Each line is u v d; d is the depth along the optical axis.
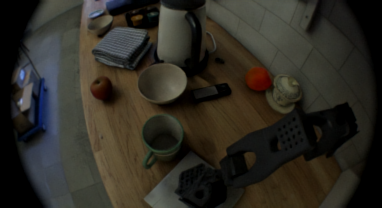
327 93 0.378
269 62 0.558
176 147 0.305
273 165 0.176
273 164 0.176
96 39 0.621
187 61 0.470
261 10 0.480
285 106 0.483
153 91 0.470
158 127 0.376
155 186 0.340
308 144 0.140
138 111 0.444
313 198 0.322
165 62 0.502
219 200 0.315
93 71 0.514
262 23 0.505
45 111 1.343
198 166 0.344
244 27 0.592
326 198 0.315
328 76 0.358
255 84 0.474
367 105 0.248
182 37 0.424
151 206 0.299
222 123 0.444
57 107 1.396
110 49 0.485
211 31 0.683
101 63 0.538
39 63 1.767
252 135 0.217
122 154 0.373
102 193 1.028
